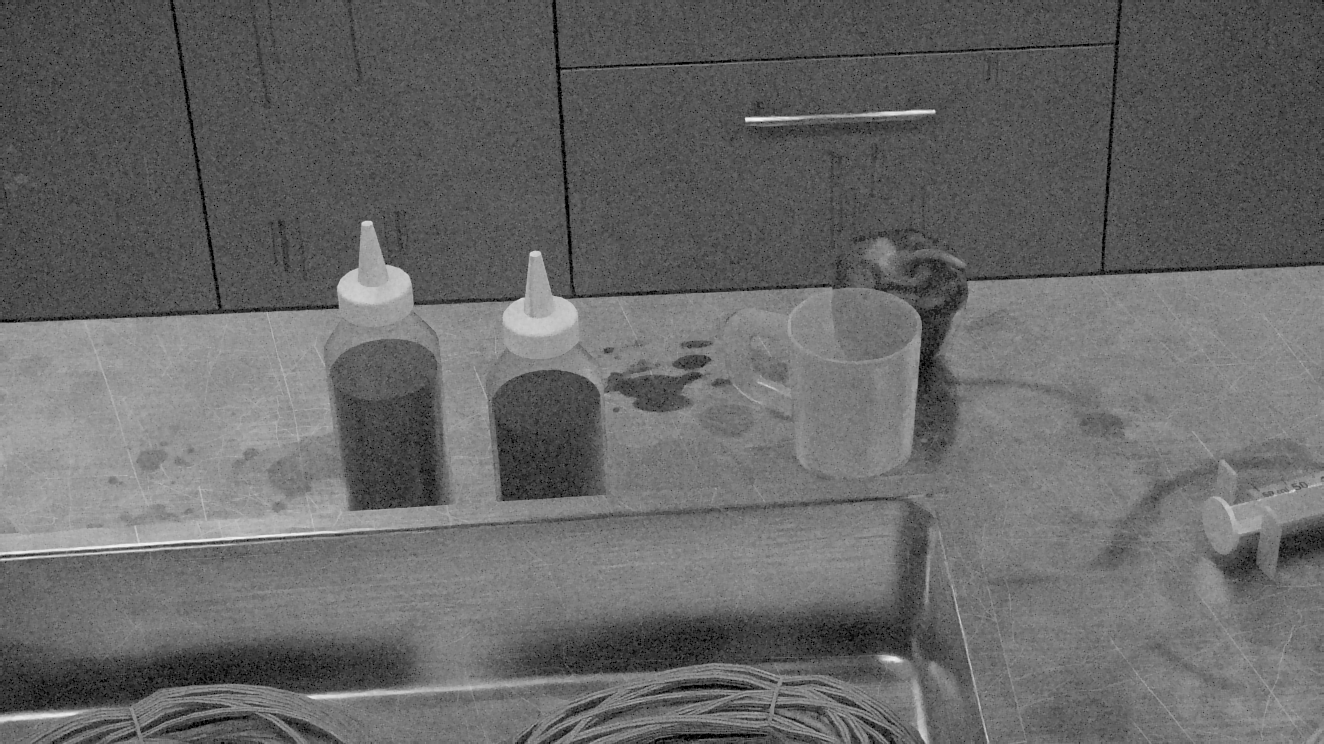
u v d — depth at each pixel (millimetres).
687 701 1303
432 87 2879
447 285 3022
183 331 1653
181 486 1525
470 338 1635
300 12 2825
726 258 3010
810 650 1372
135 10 2820
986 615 1250
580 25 2841
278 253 2993
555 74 2874
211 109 2888
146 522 1499
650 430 1552
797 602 1356
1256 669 1367
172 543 1317
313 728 1291
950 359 1599
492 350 1624
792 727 1288
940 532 1305
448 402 1582
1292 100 2913
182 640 1347
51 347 1644
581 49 2857
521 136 2916
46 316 3034
